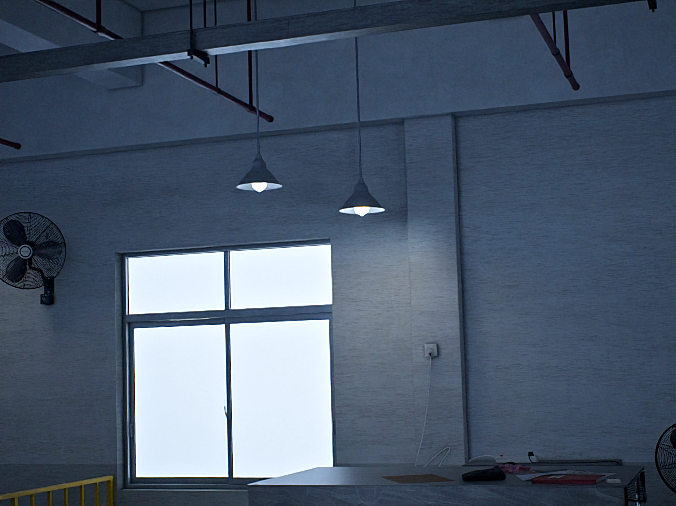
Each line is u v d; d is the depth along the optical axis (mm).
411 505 4721
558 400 7868
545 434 7876
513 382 7978
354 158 8504
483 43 8076
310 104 8461
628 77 7728
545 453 7864
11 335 9328
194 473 8874
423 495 4708
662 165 7781
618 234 7836
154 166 9039
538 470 5152
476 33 8099
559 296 7928
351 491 4809
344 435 8340
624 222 7830
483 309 8092
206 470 8843
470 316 8118
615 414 7737
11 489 9202
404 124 8277
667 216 7741
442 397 8009
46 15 7698
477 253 8141
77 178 9257
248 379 8762
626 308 7775
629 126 7875
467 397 8073
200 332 8962
